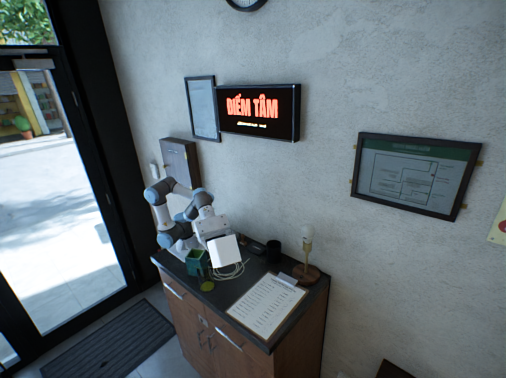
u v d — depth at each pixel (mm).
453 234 830
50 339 2099
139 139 2094
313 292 1156
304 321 1129
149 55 1581
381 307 1118
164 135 1807
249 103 1136
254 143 1265
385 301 1093
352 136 932
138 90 1823
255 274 1281
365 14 773
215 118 1364
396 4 717
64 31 1666
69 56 1718
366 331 1225
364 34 793
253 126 1170
